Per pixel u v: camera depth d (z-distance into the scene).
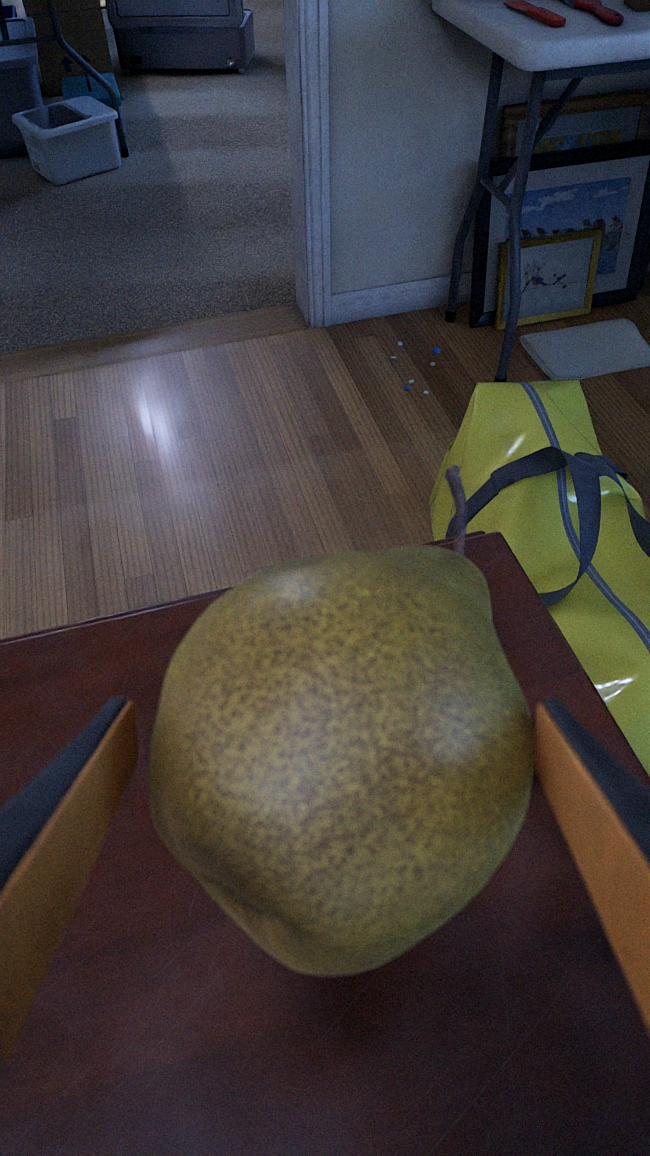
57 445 1.720
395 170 1.767
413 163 1.766
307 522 1.540
